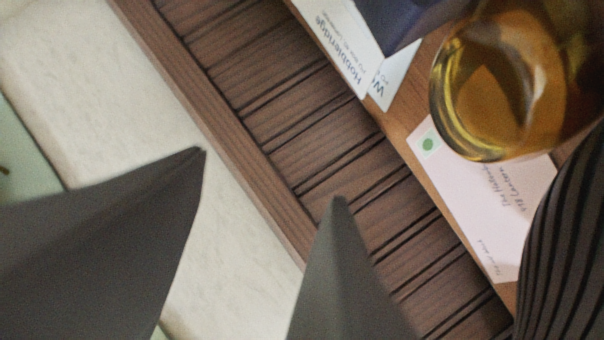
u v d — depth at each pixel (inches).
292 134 13.00
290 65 13.07
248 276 13.12
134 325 2.16
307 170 12.92
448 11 5.83
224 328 13.01
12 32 13.11
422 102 10.17
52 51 13.15
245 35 13.04
